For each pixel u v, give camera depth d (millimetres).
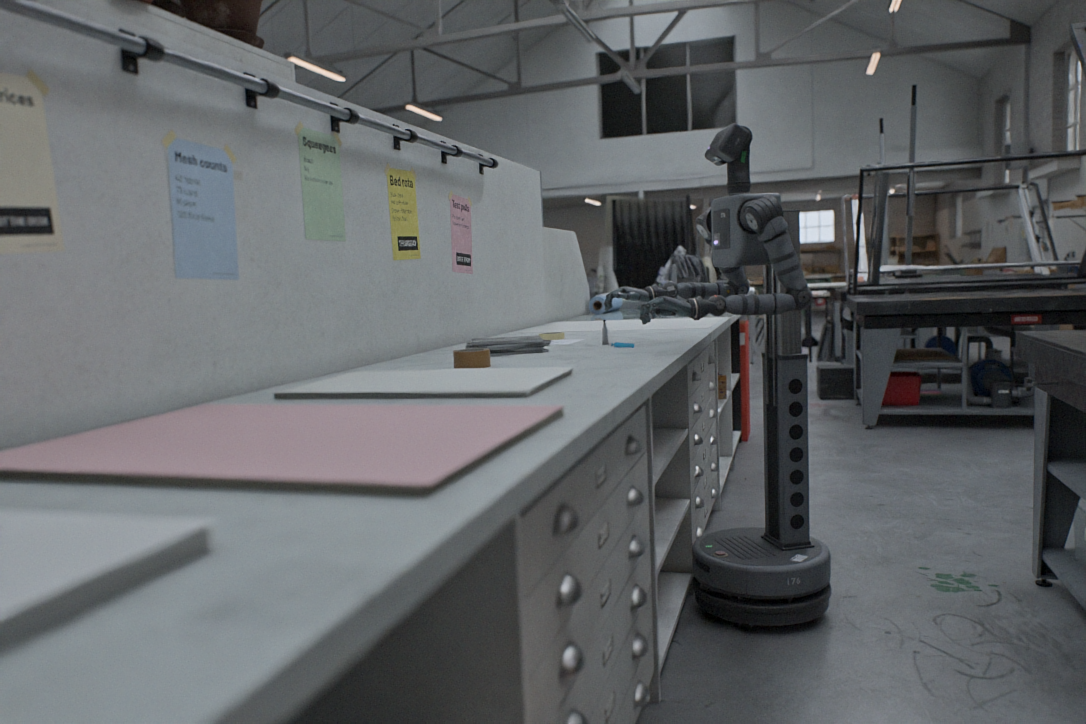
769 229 2465
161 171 1739
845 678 2326
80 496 1034
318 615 626
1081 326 6272
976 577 3016
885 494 4143
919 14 15359
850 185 18140
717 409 3946
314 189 2289
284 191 2156
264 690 532
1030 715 2097
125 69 1643
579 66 19784
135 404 1663
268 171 2092
